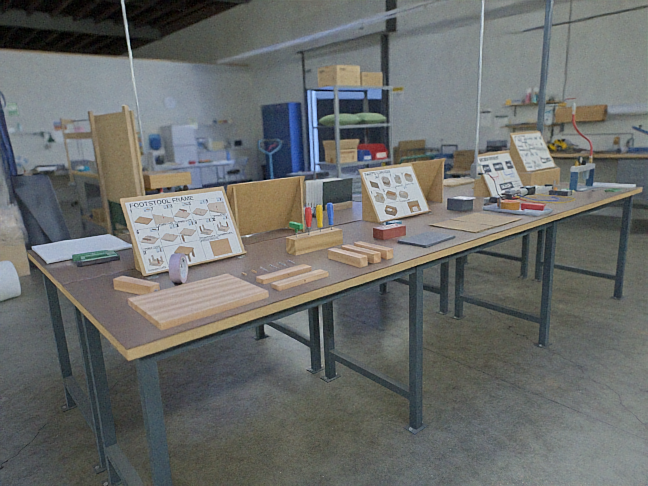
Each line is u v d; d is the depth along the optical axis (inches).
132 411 97.56
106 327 54.34
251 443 85.90
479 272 175.87
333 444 84.64
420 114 347.78
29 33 662.40
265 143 484.83
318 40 400.09
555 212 107.92
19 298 169.47
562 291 153.58
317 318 107.36
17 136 387.89
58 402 102.30
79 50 803.07
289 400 98.71
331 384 104.06
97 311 59.39
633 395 96.12
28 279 191.60
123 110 181.57
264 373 109.97
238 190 88.60
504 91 295.88
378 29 348.41
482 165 133.03
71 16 590.15
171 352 53.91
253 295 60.07
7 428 94.25
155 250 74.04
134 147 184.37
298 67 445.45
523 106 288.49
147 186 204.26
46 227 203.40
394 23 348.24
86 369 76.82
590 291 152.66
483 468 77.56
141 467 81.27
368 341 123.80
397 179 111.19
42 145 399.65
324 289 65.09
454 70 319.87
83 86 412.07
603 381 101.38
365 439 85.61
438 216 109.22
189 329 52.94
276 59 469.32
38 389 107.98
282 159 466.92
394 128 369.18
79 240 96.39
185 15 592.35
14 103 383.30
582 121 253.40
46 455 85.70
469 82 312.99
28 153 394.34
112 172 212.44
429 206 122.59
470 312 139.76
